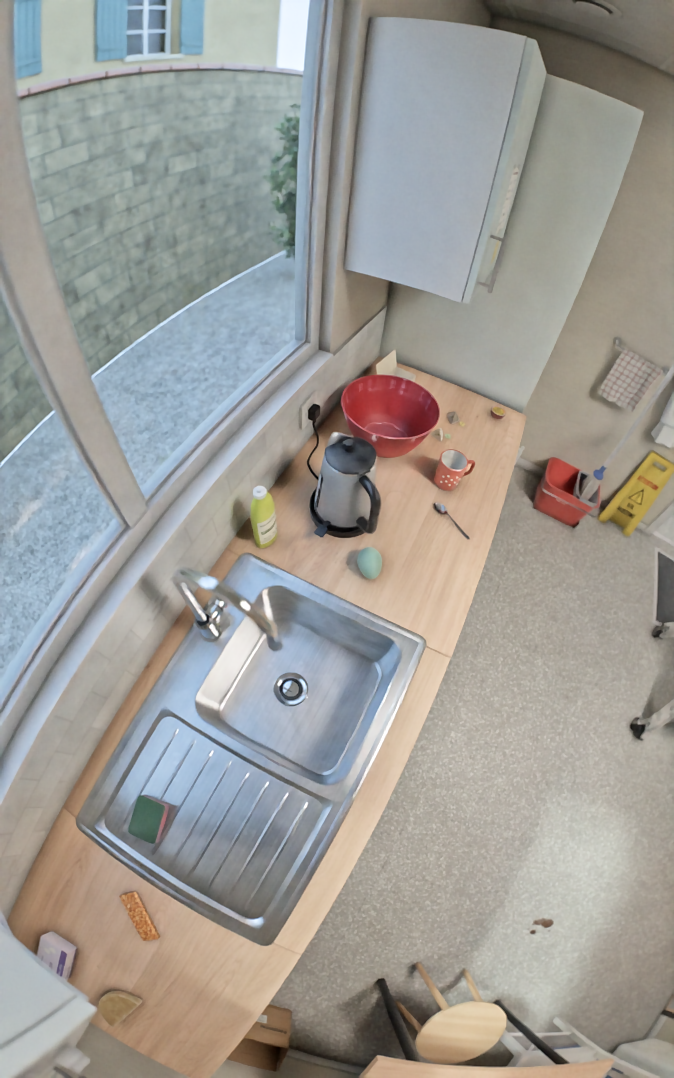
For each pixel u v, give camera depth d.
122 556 0.693
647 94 0.532
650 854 1.310
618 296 1.389
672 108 0.519
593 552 2.220
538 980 1.001
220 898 0.606
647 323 1.402
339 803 0.735
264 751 0.854
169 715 0.798
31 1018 0.117
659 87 0.468
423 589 1.001
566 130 0.562
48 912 0.494
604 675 1.831
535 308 1.067
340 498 0.951
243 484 0.953
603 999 0.857
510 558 2.148
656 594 2.102
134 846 0.637
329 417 1.280
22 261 0.268
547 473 2.156
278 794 0.740
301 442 1.177
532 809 1.486
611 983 0.911
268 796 0.736
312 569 1.005
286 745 0.942
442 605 0.983
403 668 0.895
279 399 0.957
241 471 0.915
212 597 0.941
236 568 0.985
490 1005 0.710
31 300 0.309
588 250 0.828
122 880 0.587
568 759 1.607
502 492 1.183
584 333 1.635
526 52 0.283
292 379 1.001
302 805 0.733
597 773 1.566
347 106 0.491
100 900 0.548
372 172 0.641
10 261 0.255
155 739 0.768
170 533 0.747
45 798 0.579
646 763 1.579
